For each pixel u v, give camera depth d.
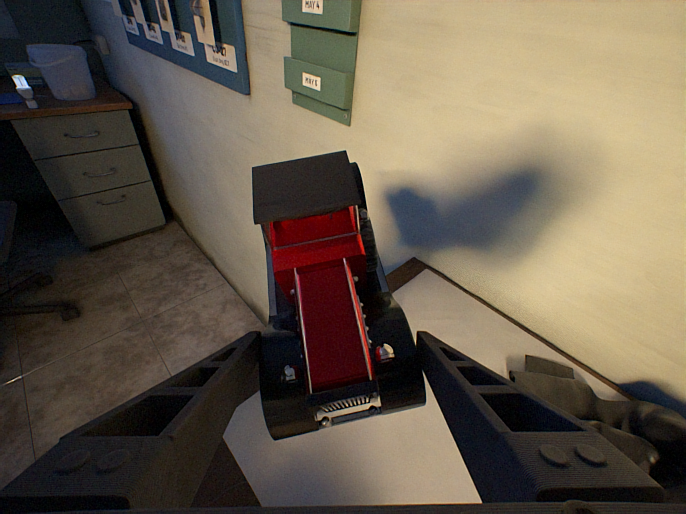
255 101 0.719
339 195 0.109
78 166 1.402
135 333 1.295
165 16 0.788
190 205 1.532
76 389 1.095
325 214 0.134
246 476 0.258
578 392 0.325
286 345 0.113
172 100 1.136
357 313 0.106
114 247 1.707
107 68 1.720
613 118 0.282
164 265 1.632
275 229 0.129
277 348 0.113
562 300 0.378
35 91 1.397
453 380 0.082
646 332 0.326
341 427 0.295
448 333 0.397
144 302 1.427
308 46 0.521
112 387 1.112
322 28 0.484
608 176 0.300
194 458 0.066
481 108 0.361
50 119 1.262
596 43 0.271
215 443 0.077
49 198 1.910
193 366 0.087
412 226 0.511
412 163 0.463
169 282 1.540
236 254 1.284
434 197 0.457
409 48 0.398
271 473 0.261
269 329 0.125
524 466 0.052
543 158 0.335
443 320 0.414
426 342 0.109
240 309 1.447
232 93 0.785
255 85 0.693
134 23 1.065
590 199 0.318
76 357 1.188
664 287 0.301
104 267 1.580
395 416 0.308
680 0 0.230
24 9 1.484
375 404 0.316
